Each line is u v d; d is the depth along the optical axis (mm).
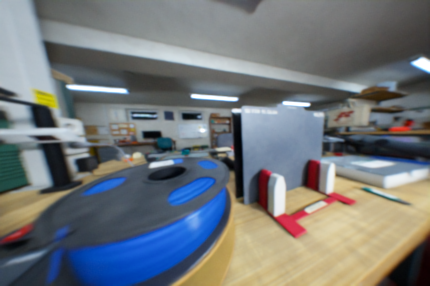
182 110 3284
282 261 113
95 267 63
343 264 108
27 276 89
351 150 1686
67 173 283
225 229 105
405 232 139
